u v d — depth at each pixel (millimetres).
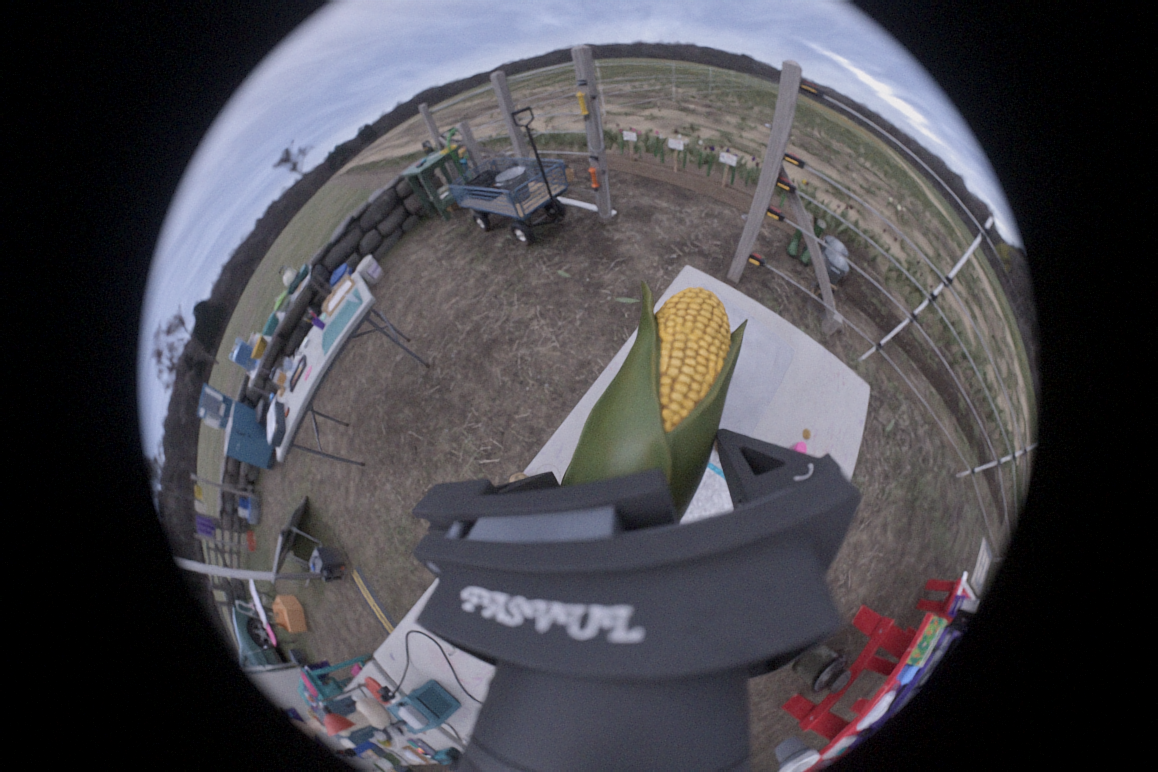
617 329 1548
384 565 1092
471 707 264
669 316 104
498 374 1541
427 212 2675
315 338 1000
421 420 1491
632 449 88
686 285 714
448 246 2281
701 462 92
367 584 1015
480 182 1949
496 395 1486
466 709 257
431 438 1430
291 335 1888
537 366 1525
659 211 2016
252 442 1194
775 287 1536
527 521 56
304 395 824
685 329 98
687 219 1932
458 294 1911
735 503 80
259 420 1326
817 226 1344
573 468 110
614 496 52
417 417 1505
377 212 2179
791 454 65
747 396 558
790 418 517
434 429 1452
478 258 2072
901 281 1258
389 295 2151
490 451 1351
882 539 692
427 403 1536
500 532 54
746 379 575
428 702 206
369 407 1609
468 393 1519
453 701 257
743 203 1905
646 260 1763
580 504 53
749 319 640
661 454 84
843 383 518
